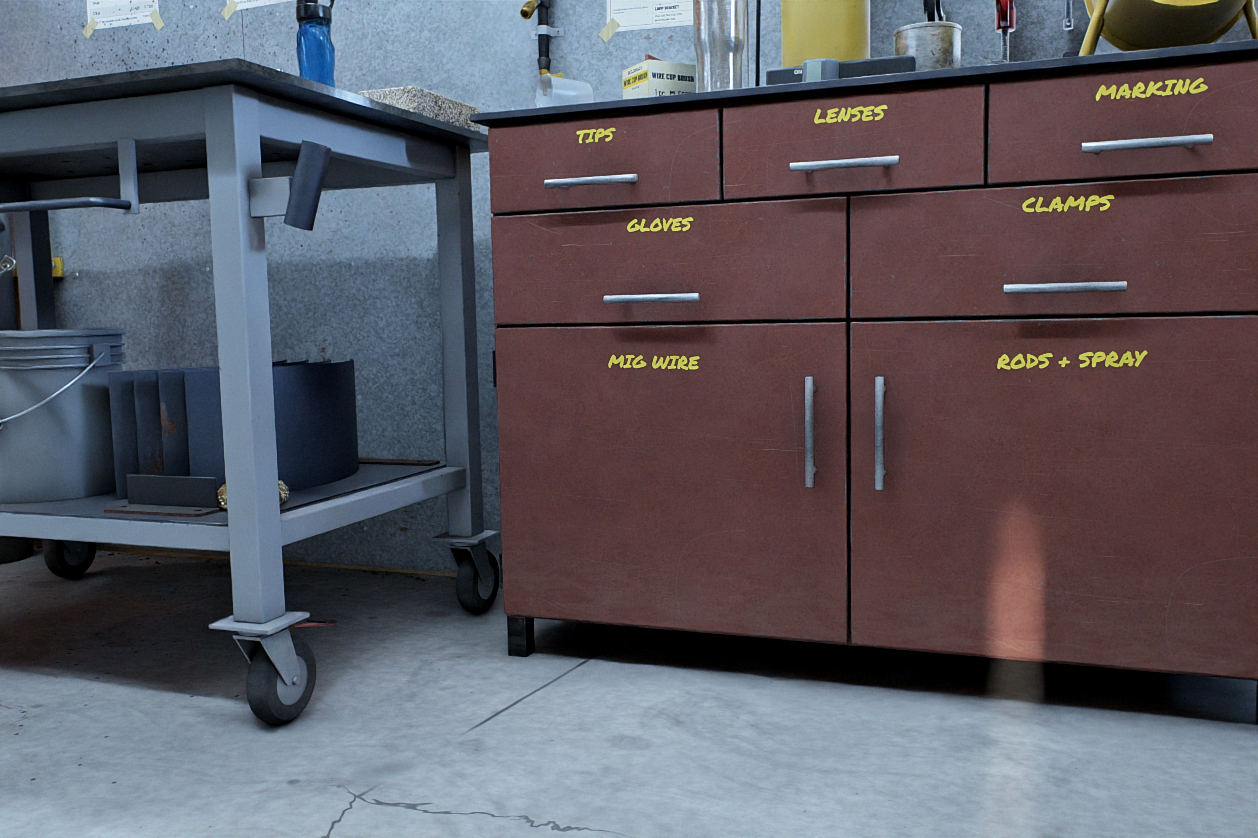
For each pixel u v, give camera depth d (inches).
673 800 50.46
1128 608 57.93
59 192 90.53
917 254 59.91
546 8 85.09
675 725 59.58
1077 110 56.41
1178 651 57.28
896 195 60.00
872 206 60.50
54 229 106.27
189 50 98.55
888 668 68.22
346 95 60.53
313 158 54.51
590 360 67.37
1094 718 59.30
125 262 103.58
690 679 66.97
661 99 63.64
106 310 104.98
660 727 59.34
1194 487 56.24
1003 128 57.74
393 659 72.13
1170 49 54.23
